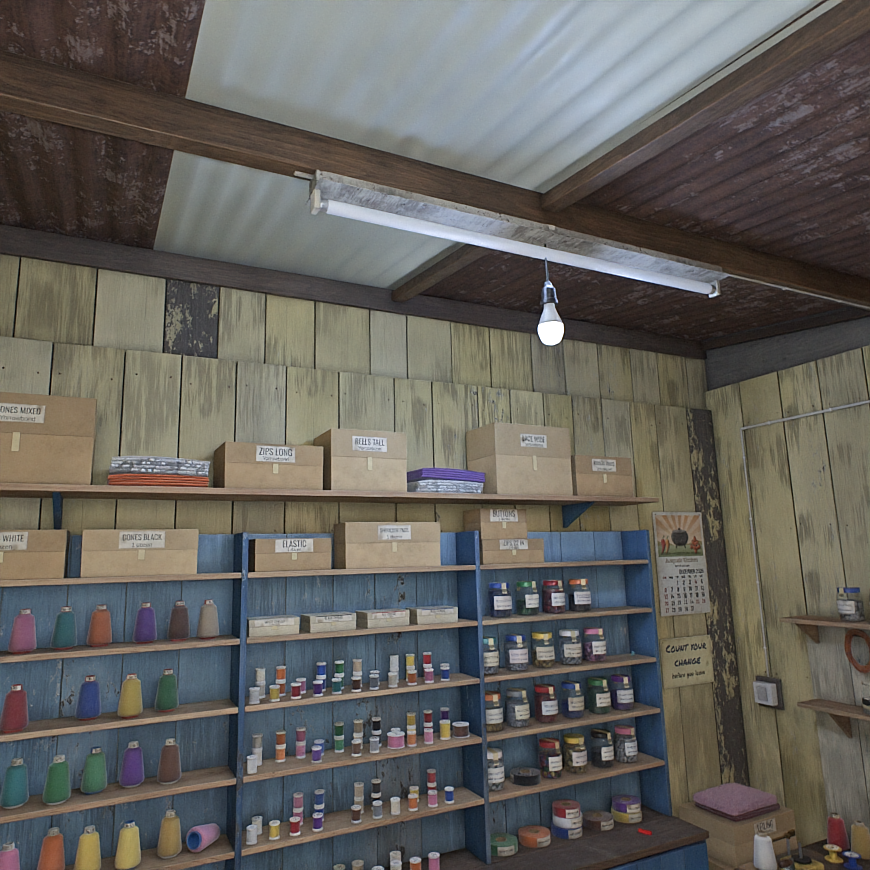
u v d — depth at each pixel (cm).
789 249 207.9
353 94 130.0
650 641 263.8
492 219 156.4
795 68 109.8
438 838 224.3
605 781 257.4
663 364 317.8
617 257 178.2
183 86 129.9
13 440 171.6
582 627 265.0
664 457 302.0
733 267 197.7
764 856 227.6
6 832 173.5
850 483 260.0
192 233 207.8
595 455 284.3
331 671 218.0
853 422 260.2
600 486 256.5
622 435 293.0
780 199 171.1
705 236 194.5
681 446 308.0
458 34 113.3
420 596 236.4
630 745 251.9
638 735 266.8
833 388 268.2
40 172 169.7
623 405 296.4
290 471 203.2
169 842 180.5
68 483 175.6
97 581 180.0
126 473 187.0
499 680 228.6
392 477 217.2
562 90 127.5
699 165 155.4
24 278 202.2
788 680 278.4
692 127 128.4
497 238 161.5
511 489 236.6
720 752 287.0
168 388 211.4
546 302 165.2
